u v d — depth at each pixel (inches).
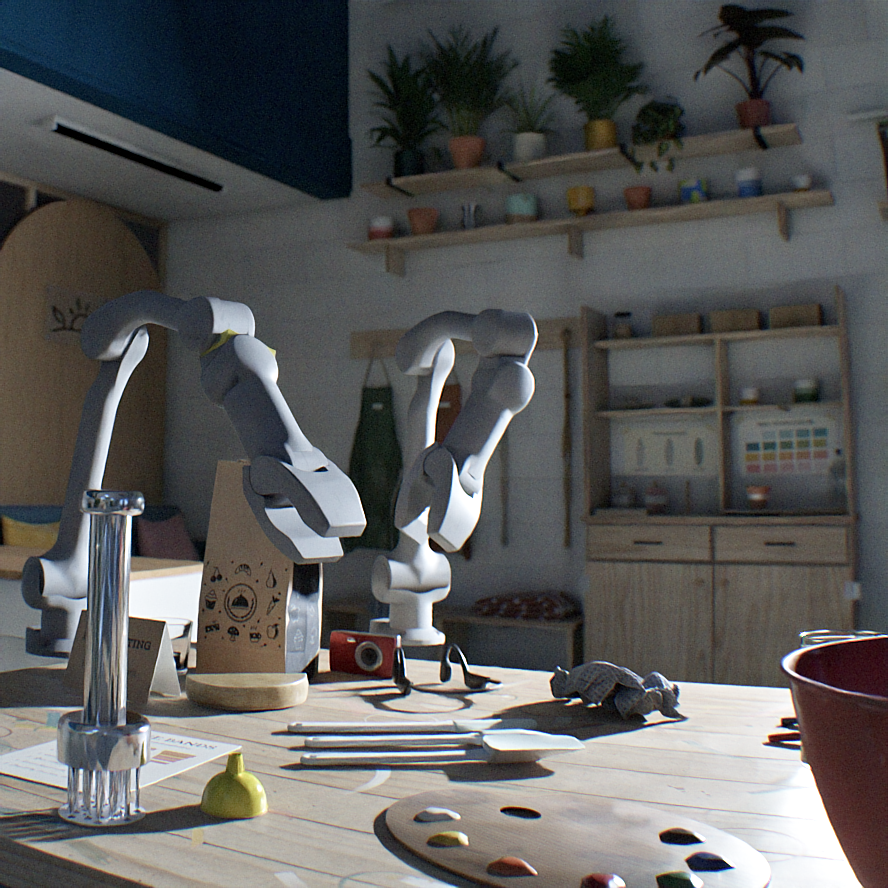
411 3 223.58
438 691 46.06
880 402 158.84
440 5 219.43
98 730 29.33
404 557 65.27
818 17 174.47
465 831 28.46
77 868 25.87
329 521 43.06
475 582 193.25
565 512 186.08
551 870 25.13
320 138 215.25
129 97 169.04
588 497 171.33
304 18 216.40
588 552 170.19
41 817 29.44
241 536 53.77
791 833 27.06
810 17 175.30
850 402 155.45
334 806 31.43
